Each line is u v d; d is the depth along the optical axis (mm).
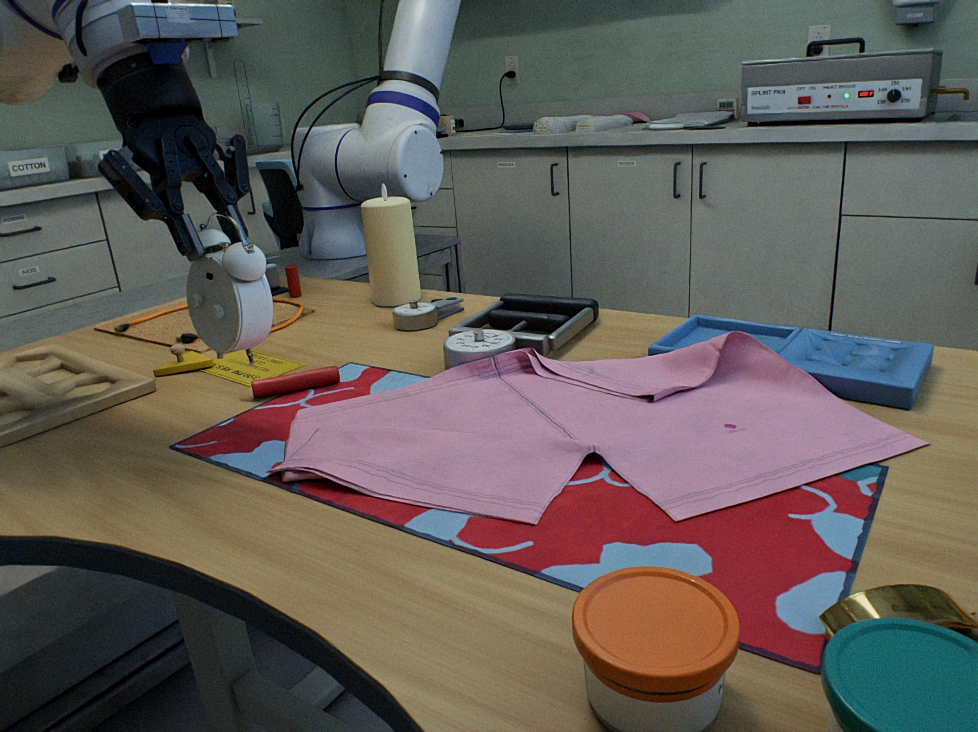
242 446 645
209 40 597
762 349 684
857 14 2352
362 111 3673
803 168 2055
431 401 705
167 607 1341
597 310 905
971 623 354
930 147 1863
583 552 462
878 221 1991
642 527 483
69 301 2156
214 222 2530
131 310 1313
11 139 2394
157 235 2360
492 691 360
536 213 2603
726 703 342
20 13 623
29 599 1288
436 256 1706
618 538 474
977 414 601
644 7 2729
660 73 2779
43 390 782
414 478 557
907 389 612
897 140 1871
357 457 580
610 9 2803
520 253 2698
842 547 446
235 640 1103
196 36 574
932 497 491
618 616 337
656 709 311
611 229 2458
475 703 353
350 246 1607
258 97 3180
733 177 2174
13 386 801
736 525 477
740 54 2595
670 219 2329
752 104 2132
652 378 715
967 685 282
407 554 475
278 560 478
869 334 2102
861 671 294
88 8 579
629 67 2838
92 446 669
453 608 421
